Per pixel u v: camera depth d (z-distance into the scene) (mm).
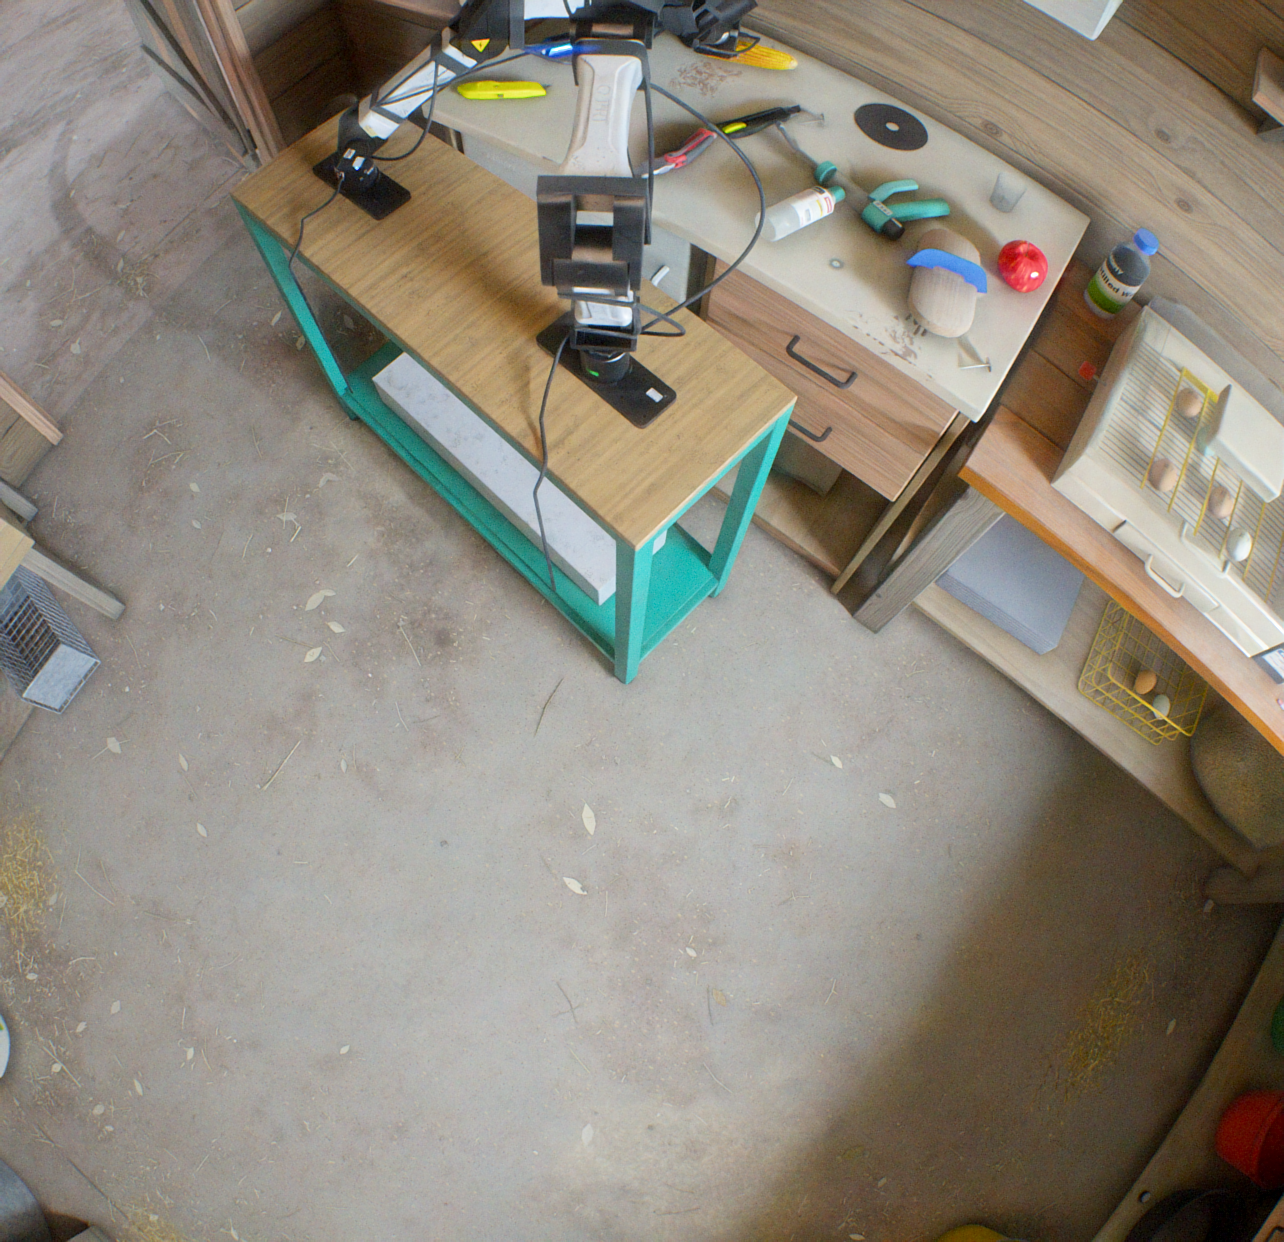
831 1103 1616
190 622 1898
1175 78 799
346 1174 1564
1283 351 1037
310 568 1932
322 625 1896
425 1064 1643
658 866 1761
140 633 1891
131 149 2368
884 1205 1540
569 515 1692
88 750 1814
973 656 1876
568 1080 1638
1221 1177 1319
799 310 1141
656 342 1118
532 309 1134
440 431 1743
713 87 1202
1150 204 1032
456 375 1106
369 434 2022
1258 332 1054
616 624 1453
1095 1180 1521
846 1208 1542
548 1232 1535
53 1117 1552
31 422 1896
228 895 1733
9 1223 1304
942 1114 1599
